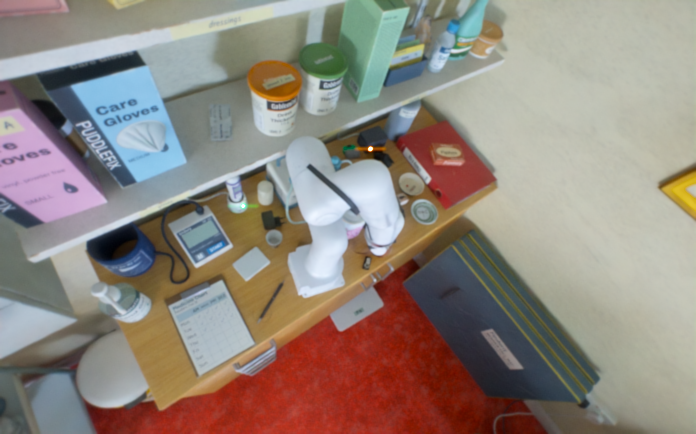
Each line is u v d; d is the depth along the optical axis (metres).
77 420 1.285
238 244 0.967
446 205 1.140
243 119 0.689
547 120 1.003
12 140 0.395
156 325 0.837
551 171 1.069
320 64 0.642
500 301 1.315
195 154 0.632
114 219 0.551
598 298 1.145
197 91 0.711
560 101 0.948
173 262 0.902
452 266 1.449
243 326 0.870
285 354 1.661
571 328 1.302
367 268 0.996
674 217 0.859
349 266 1.001
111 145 0.494
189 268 0.912
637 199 0.907
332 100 0.703
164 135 0.521
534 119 1.034
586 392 1.223
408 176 1.176
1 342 0.593
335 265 0.850
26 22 0.316
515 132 1.107
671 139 0.791
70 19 0.328
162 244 0.926
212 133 0.653
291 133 0.696
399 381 1.705
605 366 1.255
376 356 1.738
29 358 1.230
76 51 0.319
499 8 0.963
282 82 0.600
